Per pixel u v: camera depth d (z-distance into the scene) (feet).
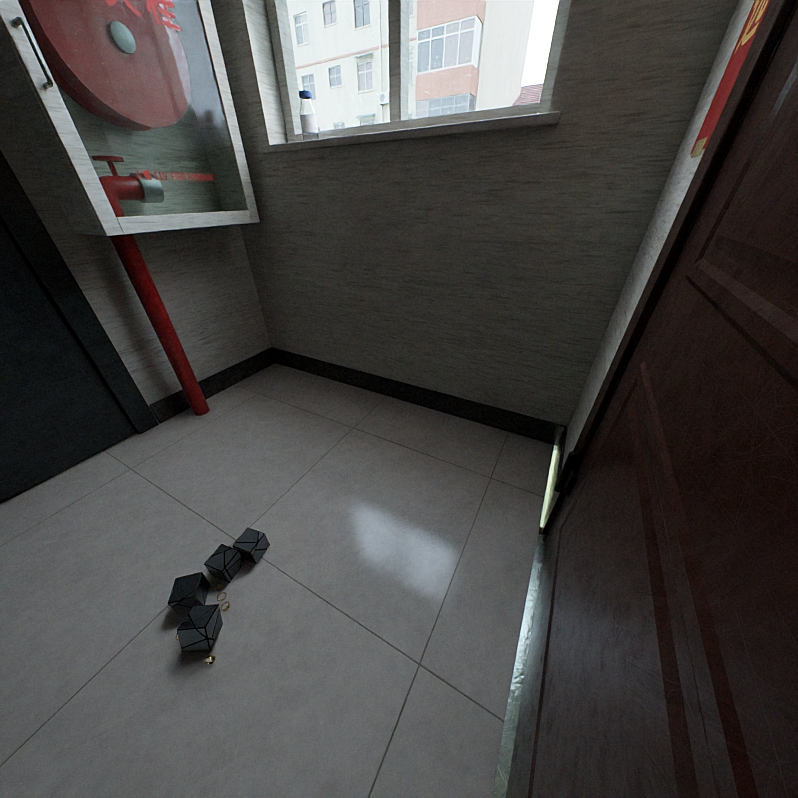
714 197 1.296
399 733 1.883
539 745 1.335
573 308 3.145
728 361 0.834
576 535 1.781
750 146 1.069
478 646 2.239
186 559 2.809
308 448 4.024
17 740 1.881
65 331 3.414
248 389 5.282
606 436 1.795
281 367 5.945
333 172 3.646
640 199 2.521
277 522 3.115
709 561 0.676
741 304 0.830
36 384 3.316
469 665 2.150
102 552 2.876
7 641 2.305
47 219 3.077
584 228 2.785
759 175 0.941
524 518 3.114
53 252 3.145
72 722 1.942
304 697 2.024
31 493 3.468
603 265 2.852
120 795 1.702
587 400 2.936
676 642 0.698
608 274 2.868
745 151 1.131
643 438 1.258
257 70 3.508
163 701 2.018
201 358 4.817
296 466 3.758
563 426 3.814
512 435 4.183
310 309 4.947
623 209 2.599
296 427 4.393
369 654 2.209
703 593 0.662
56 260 3.178
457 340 3.959
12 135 2.768
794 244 0.690
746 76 1.231
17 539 2.999
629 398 1.610
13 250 2.953
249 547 2.688
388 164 3.311
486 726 1.903
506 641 2.262
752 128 1.131
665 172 2.382
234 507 3.273
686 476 0.867
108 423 3.991
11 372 3.138
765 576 0.531
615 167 2.499
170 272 4.135
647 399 1.315
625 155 2.439
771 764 0.434
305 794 1.696
